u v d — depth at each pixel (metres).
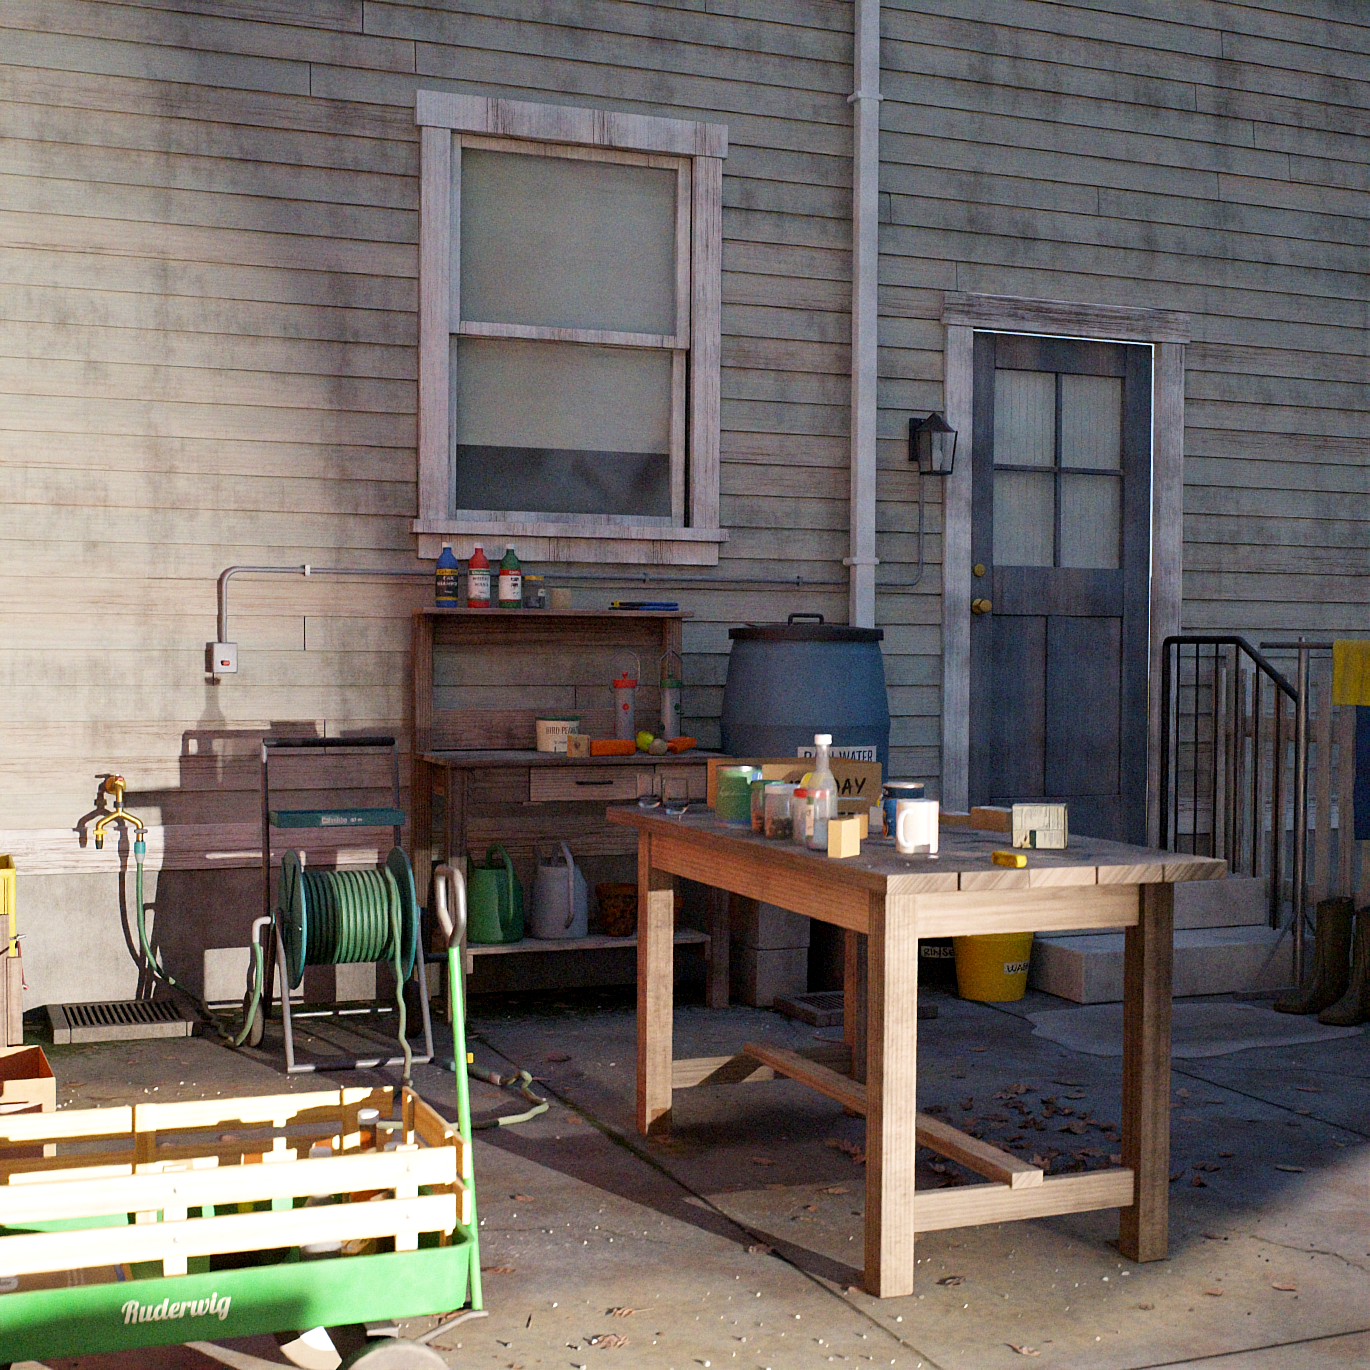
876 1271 3.512
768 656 6.356
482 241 6.633
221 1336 2.653
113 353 6.067
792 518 6.966
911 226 7.127
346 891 5.464
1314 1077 5.338
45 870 6.011
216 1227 2.646
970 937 6.456
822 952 6.638
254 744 6.265
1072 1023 6.080
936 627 7.206
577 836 6.668
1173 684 7.574
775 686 6.332
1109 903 3.685
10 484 5.964
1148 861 3.620
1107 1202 3.701
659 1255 3.747
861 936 4.845
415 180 6.424
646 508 7.288
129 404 6.096
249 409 6.238
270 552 6.274
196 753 6.194
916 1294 3.530
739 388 6.876
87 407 6.047
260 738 6.273
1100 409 7.553
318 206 6.304
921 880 3.397
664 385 6.898
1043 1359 3.208
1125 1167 3.744
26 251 5.968
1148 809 7.607
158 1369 3.127
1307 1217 4.017
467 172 6.614
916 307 7.135
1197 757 7.351
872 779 4.648
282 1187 2.679
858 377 6.935
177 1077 5.234
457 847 5.963
